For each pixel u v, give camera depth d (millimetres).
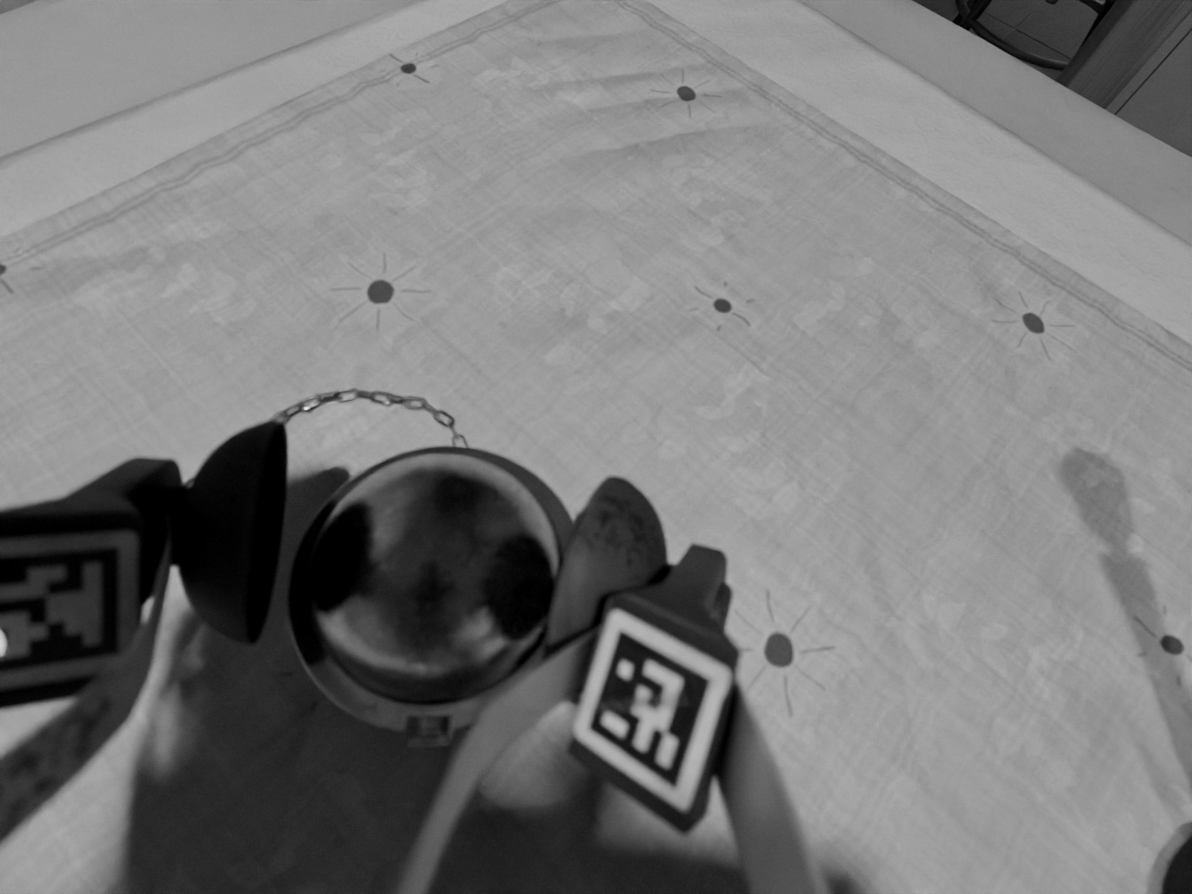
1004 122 269
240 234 195
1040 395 199
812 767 143
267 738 134
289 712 137
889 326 206
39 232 188
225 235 194
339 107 226
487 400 177
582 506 166
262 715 136
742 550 165
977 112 266
